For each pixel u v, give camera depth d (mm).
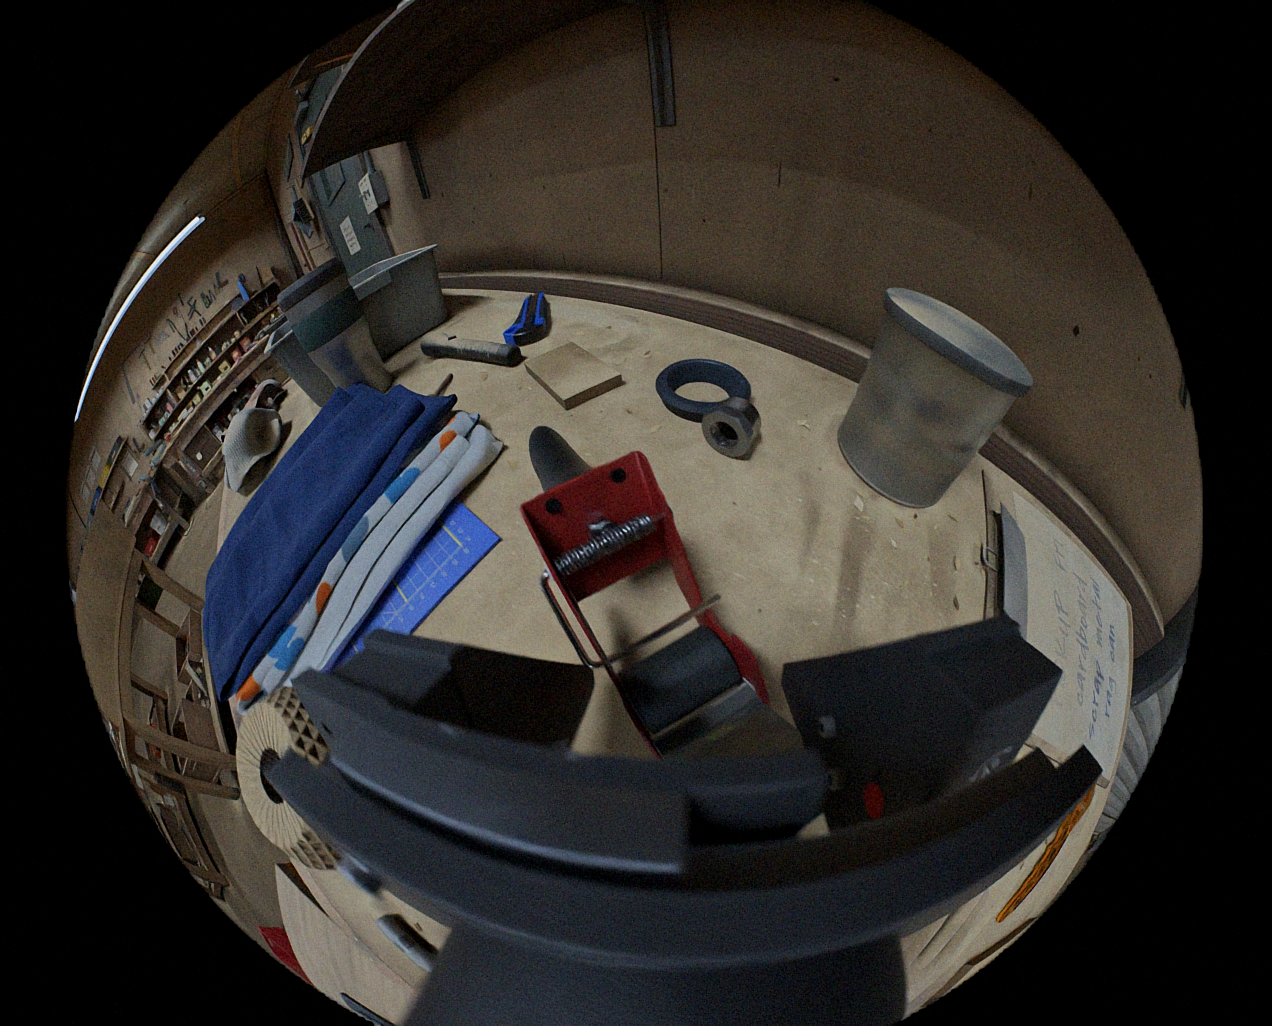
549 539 123
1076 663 91
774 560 178
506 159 301
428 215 478
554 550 125
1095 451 114
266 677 115
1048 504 172
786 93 111
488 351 308
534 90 185
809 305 279
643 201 286
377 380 311
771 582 171
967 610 143
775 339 301
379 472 203
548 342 340
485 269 534
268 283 1621
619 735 134
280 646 133
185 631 735
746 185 215
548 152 272
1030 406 165
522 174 317
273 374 2105
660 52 109
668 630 127
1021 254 90
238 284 1273
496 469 233
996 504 179
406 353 392
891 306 130
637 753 129
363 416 236
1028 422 175
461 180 365
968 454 142
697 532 192
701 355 301
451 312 468
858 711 57
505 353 300
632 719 101
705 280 331
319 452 211
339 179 477
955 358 105
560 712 94
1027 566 145
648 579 178
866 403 181
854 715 59
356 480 191
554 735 87
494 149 290
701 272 326
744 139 174
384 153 346
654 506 133
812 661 90
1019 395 94
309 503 192
